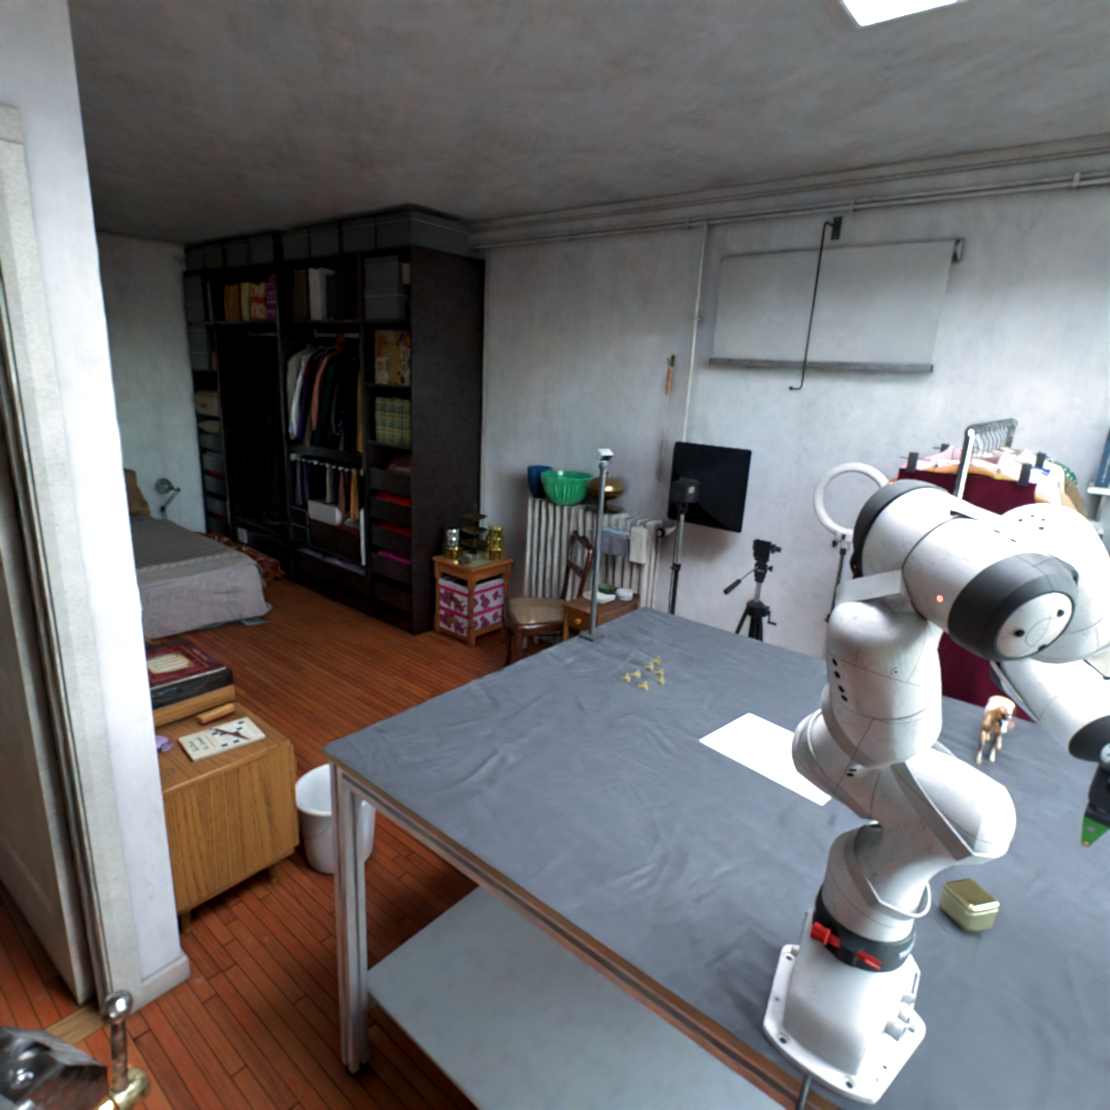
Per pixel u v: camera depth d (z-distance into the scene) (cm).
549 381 396.6
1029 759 151.6
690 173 288.0
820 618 316.2
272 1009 179.0
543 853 113.9
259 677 364.1
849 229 280.2
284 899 215.6
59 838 165.0
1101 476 228.1
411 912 213.1
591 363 375.2
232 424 532.9
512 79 204.3
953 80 189.7
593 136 249.5
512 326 407.7
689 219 320.5
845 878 83.1
